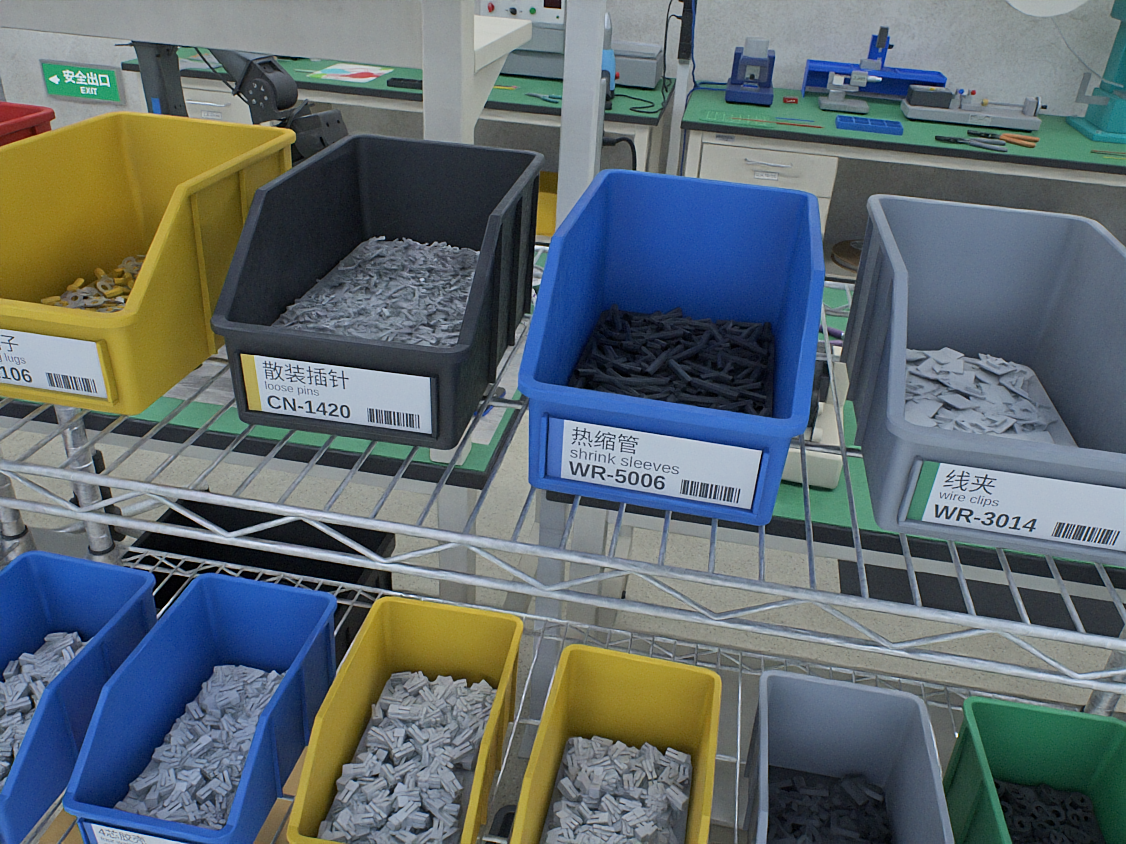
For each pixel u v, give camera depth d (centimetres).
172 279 55.0
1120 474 44.6
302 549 48.5
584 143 112.2
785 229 62.9
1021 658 191.9
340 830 76.2
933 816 73.9
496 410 117.5
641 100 302.0
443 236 70.1
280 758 82.3
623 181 63.6
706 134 284.0
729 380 56.7
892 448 46.9
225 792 80.8
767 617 197.8
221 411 55.3
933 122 302.8
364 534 158.8
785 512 102.0
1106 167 266.2
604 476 48.2
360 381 50.7
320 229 62.7
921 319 65.6
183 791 80.9
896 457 46.7
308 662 85.2
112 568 91.2
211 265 59.1
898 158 277.7
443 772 81.7
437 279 63.6
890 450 47.3
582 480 48.6
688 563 212.2
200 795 80.5
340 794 80.0
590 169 114.3
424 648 92.1
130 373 52.6
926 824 75.2
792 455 104.8
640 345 59.9
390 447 108.4
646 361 59.3
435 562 206.6
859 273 62.6
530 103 287.1
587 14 105.0
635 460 47.3
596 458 47.7
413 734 85.2
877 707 84.2
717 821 131.5
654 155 354.1
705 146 286.3
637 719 88.4
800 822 82.7
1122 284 53.9
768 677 84.3
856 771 88.2
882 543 100.3
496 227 52.8
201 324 59.1
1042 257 62.2
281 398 52.1
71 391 53.1
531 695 160.4
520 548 45.9
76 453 50.3
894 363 47.2
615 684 86.9
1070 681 44.0
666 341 62.0
